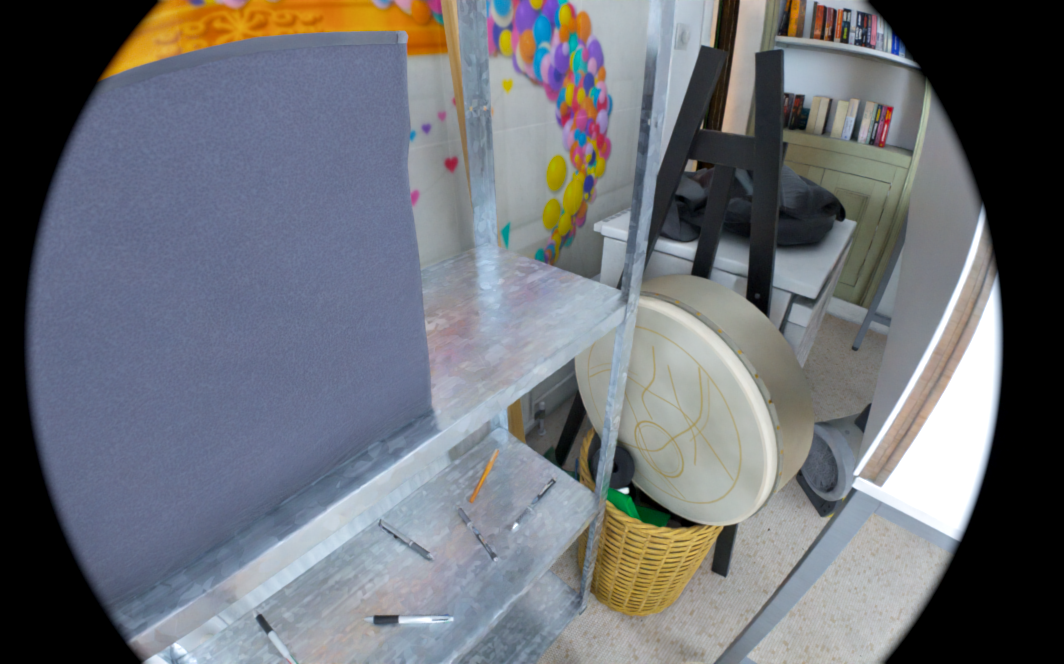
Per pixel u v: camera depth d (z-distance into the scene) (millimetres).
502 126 1002
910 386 378
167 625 236
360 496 328
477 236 715
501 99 968
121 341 193
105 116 148
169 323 208
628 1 1142
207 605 256
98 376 190
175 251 196
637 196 502
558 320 518
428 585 691
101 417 198
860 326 2111
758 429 600
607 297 562
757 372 602
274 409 277
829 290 1013
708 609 1074
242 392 257
